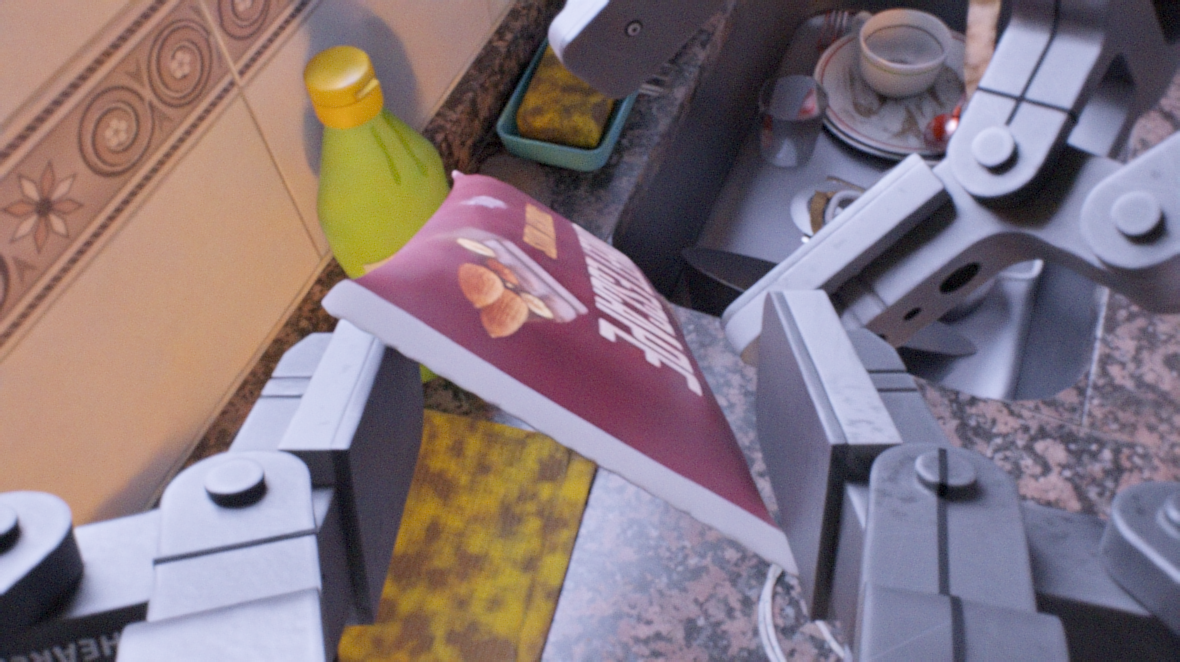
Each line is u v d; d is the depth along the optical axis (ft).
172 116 1.569
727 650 1.722
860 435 0.300
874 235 0.432
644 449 0.365
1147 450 1.876
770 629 1.726
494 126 2.520
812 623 1.737
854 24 3.335
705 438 0.391
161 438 1.776
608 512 1.889
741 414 1.990
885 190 0.434
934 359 2.219
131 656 0.196
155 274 1.639
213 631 0.202
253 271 1.883
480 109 2.426
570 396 0.365
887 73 3.157
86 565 0.270
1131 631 0.252
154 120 1.537
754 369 2.049
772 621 1.745
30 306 1.420
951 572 0.239
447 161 2.344
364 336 0.363
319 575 0.243
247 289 1.882
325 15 1.859
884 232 0.429
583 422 0.355
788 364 0.359
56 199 1.408
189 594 0.235
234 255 1.816
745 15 2.950
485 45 2.466
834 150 3.257
